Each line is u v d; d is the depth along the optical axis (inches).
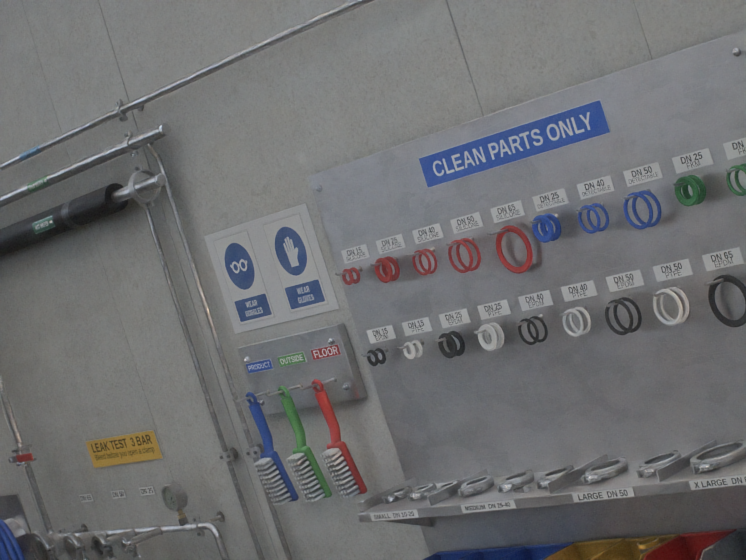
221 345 168.08
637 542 133.55
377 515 145.26
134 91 167.57
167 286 172.02
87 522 196.21
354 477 154.12
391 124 143.16
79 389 189.46
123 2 165.21
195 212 165.48
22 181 186.84
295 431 158.11
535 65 130.41
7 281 194.79
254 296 162.10
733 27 116.83
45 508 197.09
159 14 161.61
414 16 138.04
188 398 174.56
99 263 179.85
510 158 133.38
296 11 147.83
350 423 157.13
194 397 173.74
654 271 126.19
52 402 194.55
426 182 140.60
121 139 171.20
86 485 194.04
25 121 183.31
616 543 133.87
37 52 178.30
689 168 121.49
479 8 132.89
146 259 173.43
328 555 164.83
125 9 165.26
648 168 124.10
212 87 158.69
